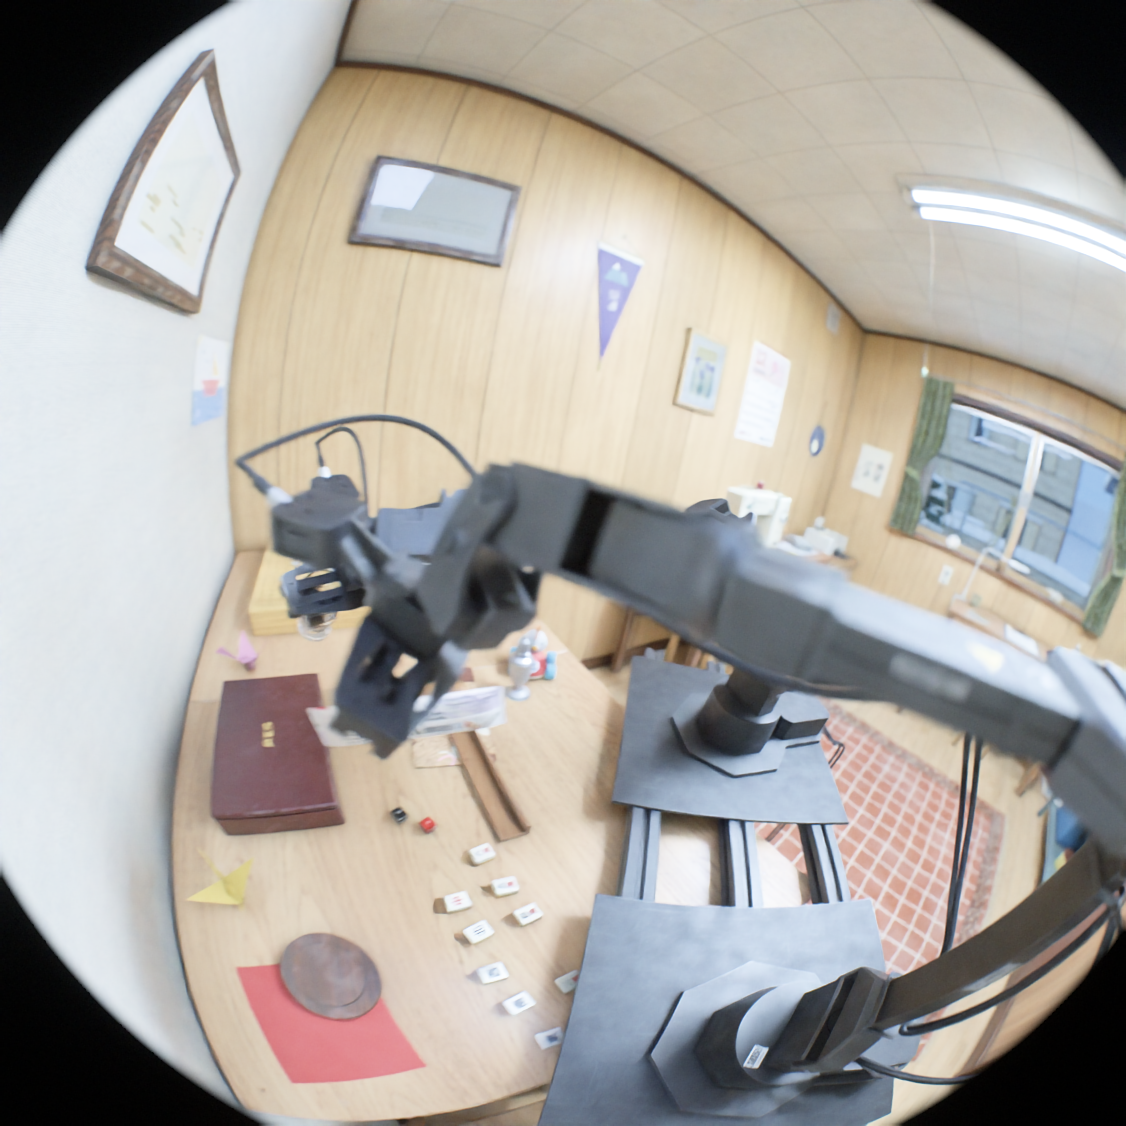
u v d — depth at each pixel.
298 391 0.923
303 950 0.199
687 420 1.752
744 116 0.695
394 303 0.964
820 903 0.339
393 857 0.371
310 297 0.822
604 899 0.340
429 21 0.297
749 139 0.819
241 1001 0.103
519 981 0.254
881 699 0.092
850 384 2.494
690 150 0.995
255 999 0.116
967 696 0.075
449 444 0.250
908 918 0.692
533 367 1.287
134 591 0.343
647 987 0.235
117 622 0.285
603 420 1.522
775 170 0.963
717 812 0.475
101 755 0.177
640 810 0.477
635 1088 0.113
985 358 1.609
